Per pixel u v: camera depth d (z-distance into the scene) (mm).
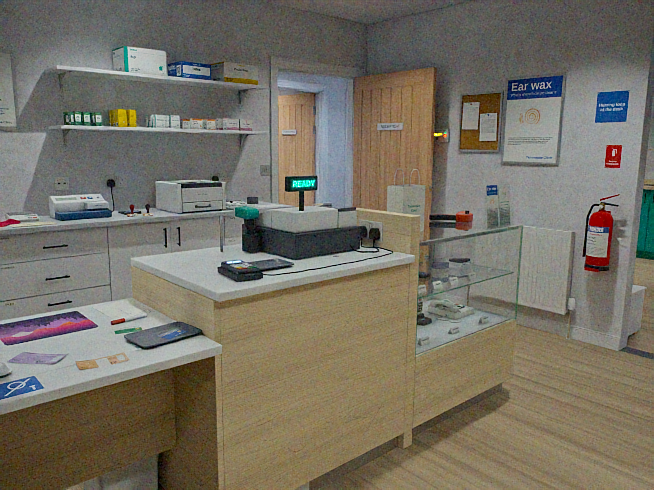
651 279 5718
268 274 1883
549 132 3874
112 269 3291
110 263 3278
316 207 2318
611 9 3490
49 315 1940
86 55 3491
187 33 3920
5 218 3242
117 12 3581
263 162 4506
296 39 4559
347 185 5327
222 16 4084
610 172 3601
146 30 3723
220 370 1739
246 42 4249
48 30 3328
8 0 3171
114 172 3709
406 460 2364
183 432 1959
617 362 3476
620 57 3481
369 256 2239
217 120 4034
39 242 3002
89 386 1415
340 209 2425
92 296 3234
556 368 3372
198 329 1769
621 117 3512
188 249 3611
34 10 3265
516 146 4075
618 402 2925
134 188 3816
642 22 3366
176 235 3540
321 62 4769
